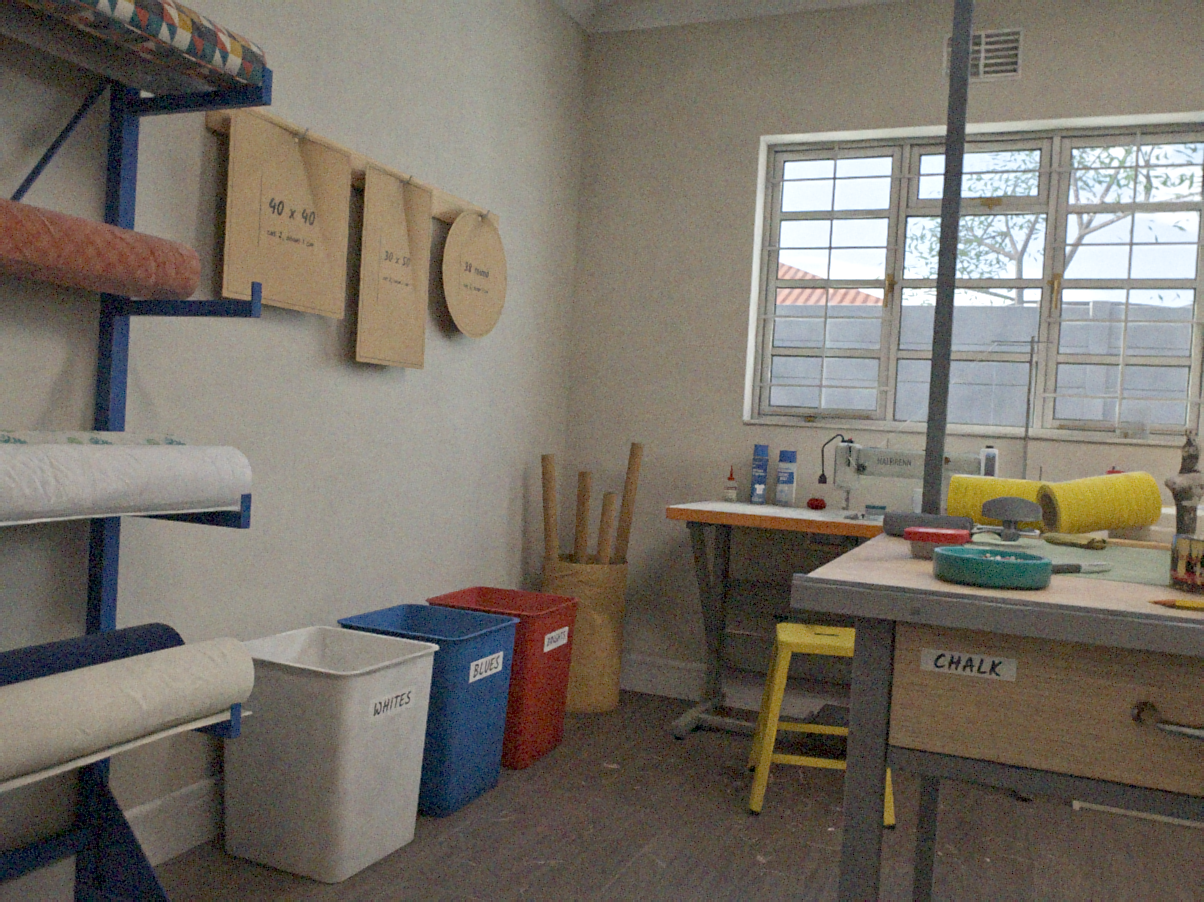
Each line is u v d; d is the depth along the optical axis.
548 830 2.509
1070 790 0.822
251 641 2.348
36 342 1.868
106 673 1.660
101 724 1.607
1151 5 3.242
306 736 2.156
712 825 2.603
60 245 1.685
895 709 0.870
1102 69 3.297
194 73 1.788
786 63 3.693
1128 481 1.418
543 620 2.945
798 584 0.838
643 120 3.906
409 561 3.061
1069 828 2.724
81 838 1.975
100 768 1.994
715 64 3.796
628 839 2.482
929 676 0.860
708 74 3.806
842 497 3.618
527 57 3.544
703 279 3.814
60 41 1.688
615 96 3.950
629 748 3.195
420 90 2.956
